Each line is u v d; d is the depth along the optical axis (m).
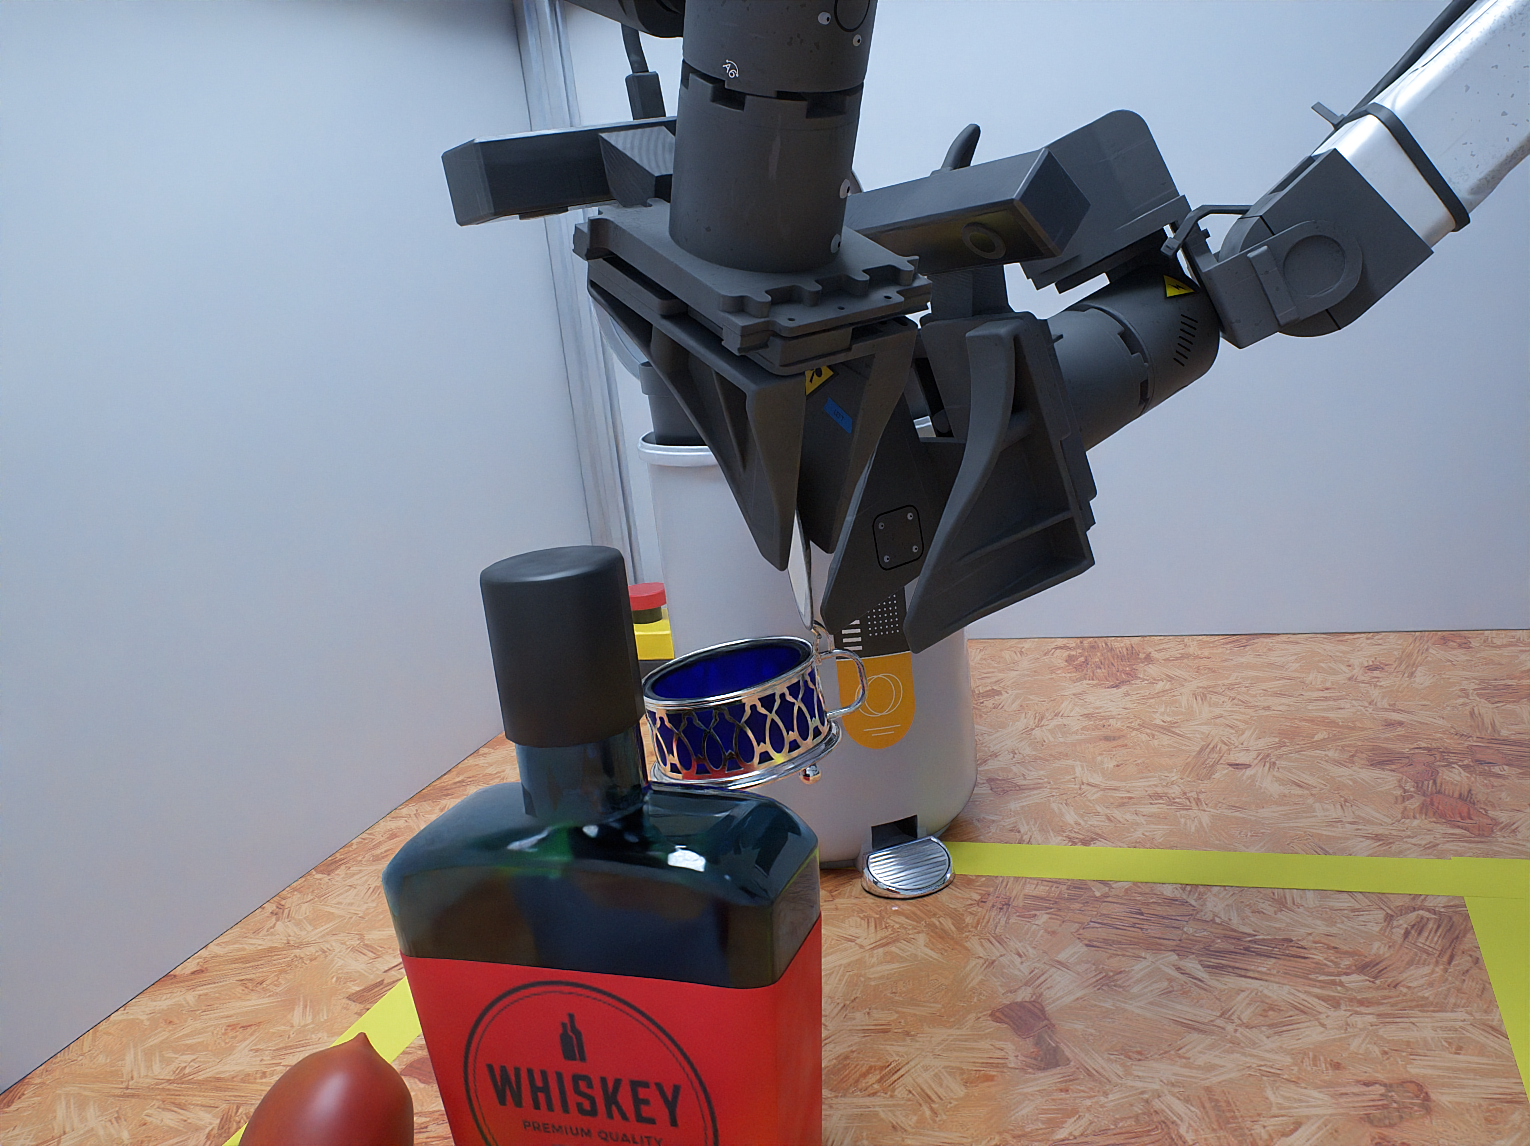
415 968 0.411
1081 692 0.908
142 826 0.648
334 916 0.701
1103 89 0.929
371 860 0.768
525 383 1.017
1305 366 0.931
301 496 0.767
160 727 0.661
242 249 0.728
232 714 0.708
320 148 0.795
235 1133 0.522
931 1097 0.494
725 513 0.640
